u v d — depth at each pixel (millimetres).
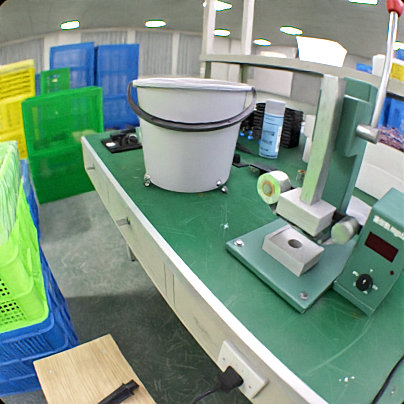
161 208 505
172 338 981
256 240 411
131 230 552
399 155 529
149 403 388
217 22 7837
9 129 2247
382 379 184
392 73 442
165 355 901
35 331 523
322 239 312
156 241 413
